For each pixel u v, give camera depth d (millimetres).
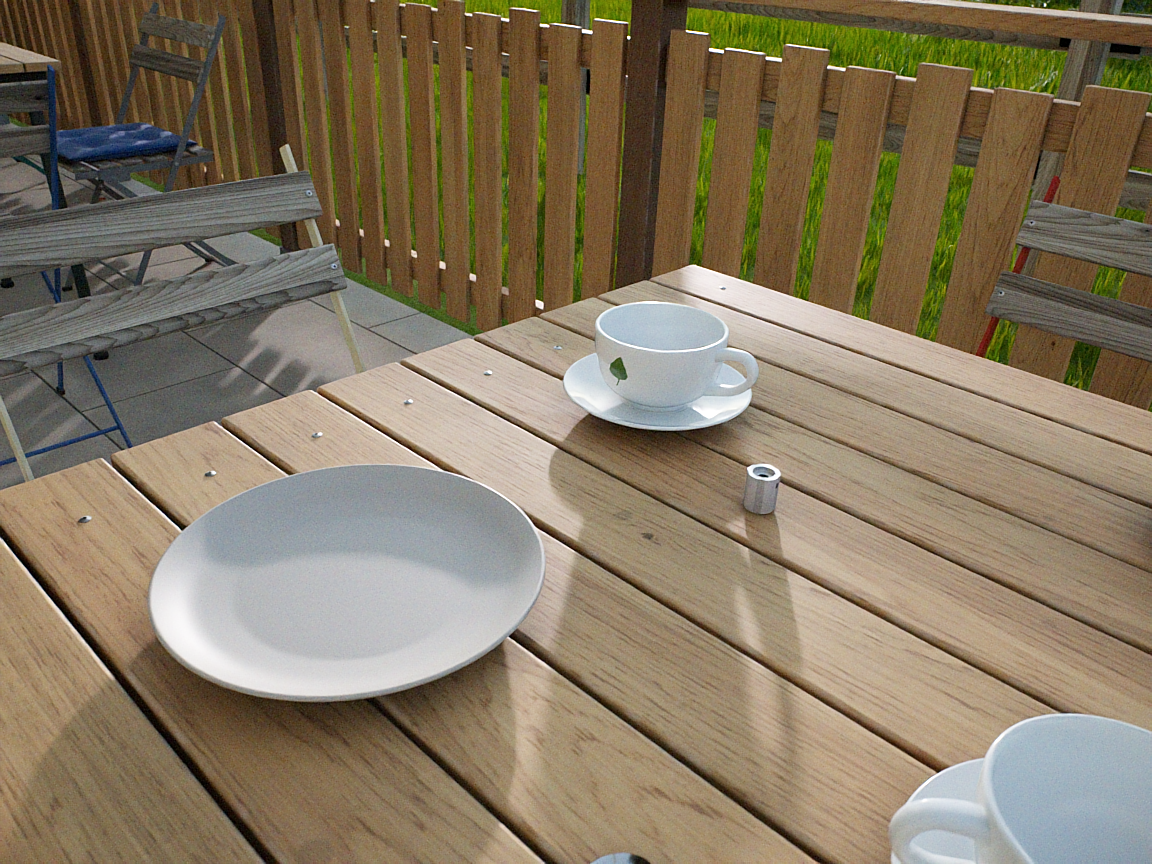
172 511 588
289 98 2840
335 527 564
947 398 773
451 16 2230
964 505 629
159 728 448
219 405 2297
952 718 458
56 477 615
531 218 2259
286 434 677
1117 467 683
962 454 691
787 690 470
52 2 3868
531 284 2337
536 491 623
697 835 394
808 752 436
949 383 801
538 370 790
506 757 426
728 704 460
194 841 382
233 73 3025
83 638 505
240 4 2864
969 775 405
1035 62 9397
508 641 494
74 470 624
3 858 371
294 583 516
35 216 999
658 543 577
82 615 499
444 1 2230
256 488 573
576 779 417
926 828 329
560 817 399
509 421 716
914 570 563
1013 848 315
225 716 441
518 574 521
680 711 455
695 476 648
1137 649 508
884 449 693
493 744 432
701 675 477
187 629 471
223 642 469
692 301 947
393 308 2898
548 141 2137
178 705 446
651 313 753
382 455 657
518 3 11978
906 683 478
